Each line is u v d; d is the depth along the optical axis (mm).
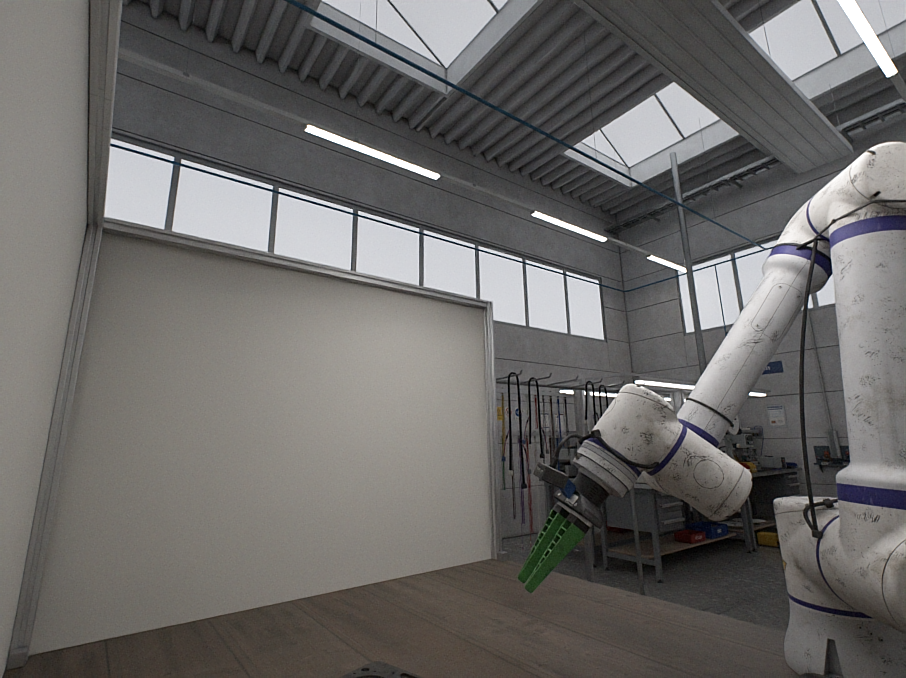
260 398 1321
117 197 4679
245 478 1257
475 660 897
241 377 1301
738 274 7880
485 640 988
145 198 4825
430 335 1721
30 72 339
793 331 7091
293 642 995
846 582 718
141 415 1146
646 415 756
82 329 1086
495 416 1794
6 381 439
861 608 716
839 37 6234
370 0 5912
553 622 1080
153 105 5002
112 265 1171
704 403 879
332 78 6264
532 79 6297
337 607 1206
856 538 699
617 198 9396
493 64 6081
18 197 365
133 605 1067
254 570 1227
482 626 1063
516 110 6918
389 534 1473
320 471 1382
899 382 703
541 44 5788
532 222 8319
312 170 5961
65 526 1024
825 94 6526
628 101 6687
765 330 888
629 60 6051
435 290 1739
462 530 1639
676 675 826
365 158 6478
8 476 545
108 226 1157
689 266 7450
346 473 1428
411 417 1604
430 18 6050
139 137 4860
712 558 5281
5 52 273
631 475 743
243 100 4105
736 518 6431
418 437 1605
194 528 1166
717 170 8340
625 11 4206
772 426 7147
